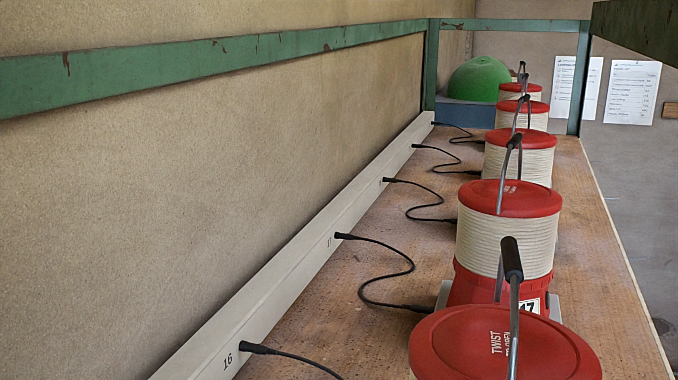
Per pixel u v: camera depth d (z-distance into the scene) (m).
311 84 0.709
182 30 0.436
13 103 0.286
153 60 0.390
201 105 0.471
